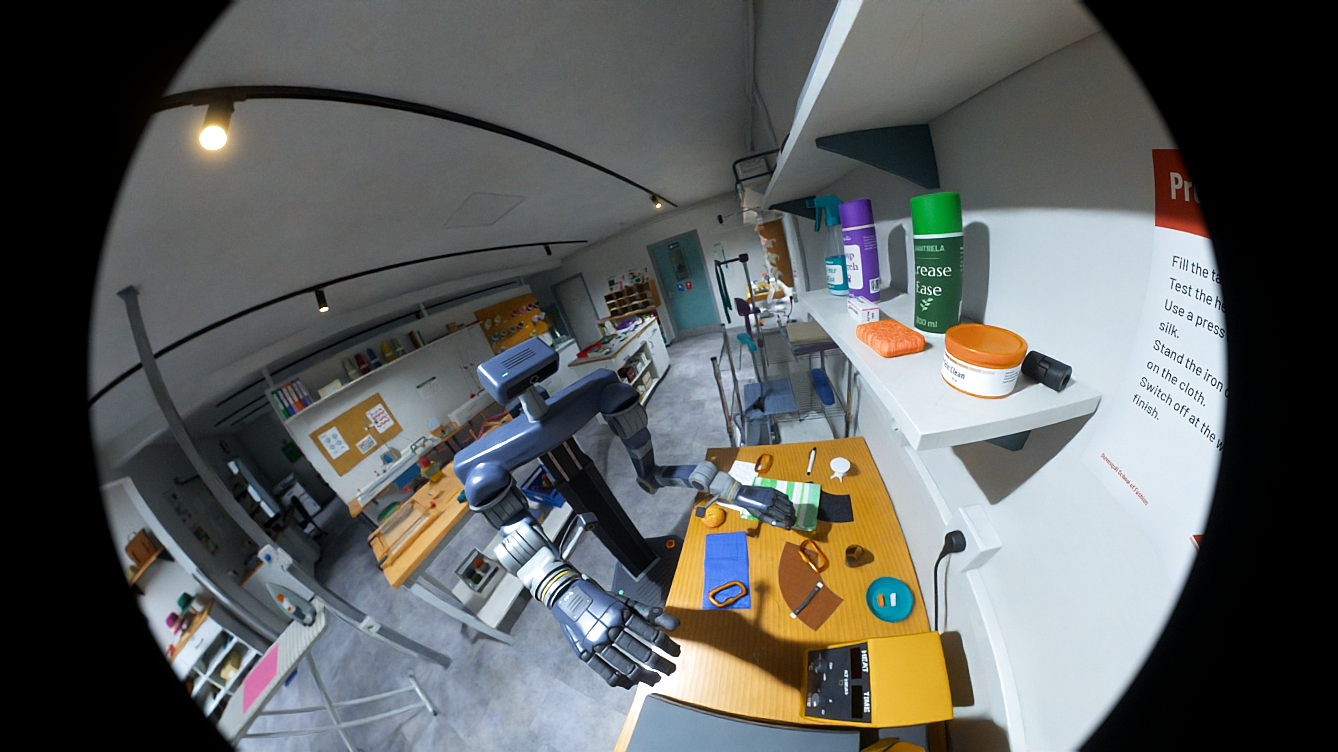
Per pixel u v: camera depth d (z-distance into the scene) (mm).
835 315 428
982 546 176
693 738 197
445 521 925
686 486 688
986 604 143
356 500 1566
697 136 1571
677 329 5327
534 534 307
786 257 1853
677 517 1620
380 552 765
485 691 686
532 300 4499
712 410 2685
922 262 226
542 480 2087
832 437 1079
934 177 223
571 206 2368
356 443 1783
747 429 1384
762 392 1206
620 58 655
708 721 219
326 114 262
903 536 462
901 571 383
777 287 2632
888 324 284
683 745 188
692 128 1429
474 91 560
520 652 915
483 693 674
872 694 141
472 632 1021
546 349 573
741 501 559
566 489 795
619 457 2437
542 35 439
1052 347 114
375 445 1970
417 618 1080
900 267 421
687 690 330
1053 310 106
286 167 286
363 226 907
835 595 414
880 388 225
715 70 826
